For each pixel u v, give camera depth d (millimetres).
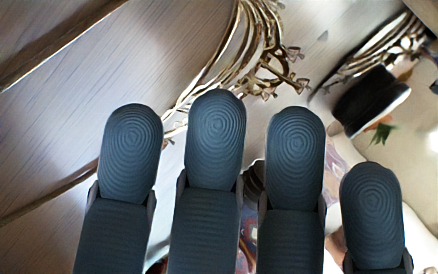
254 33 275
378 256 129
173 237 153
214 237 149
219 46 293
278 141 142
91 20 193
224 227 151
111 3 194
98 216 147
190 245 149
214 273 148
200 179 152
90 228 147
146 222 150
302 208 145
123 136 145
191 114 151
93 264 143
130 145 145
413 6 174
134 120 145
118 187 147
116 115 147
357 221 129
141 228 149
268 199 150
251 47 284
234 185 156
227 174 152
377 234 128
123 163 146
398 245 130
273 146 143
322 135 143
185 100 319
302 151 141
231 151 151
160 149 152
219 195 152
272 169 145
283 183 144
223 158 150
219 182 152
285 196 144
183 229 151
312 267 143
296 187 143
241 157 154
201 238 149
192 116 151
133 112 146
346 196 129
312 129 141
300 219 144
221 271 149
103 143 149
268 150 145
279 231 144
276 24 258
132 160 146
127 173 146
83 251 146
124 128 145
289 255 142
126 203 148
